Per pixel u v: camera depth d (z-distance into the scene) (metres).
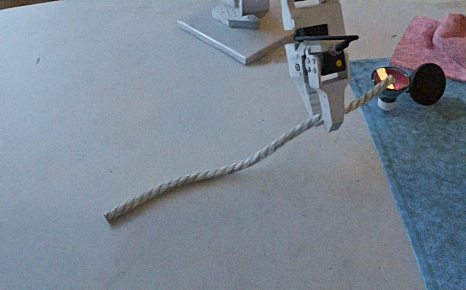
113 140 0.595
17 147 0.599
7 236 0.491
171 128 0.604
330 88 0.481
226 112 0.619
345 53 0.481
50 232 0.493
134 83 0.684
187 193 0.522
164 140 0.588
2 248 0.480
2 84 0.715
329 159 0.544
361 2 0.823
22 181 0.552
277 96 0.636
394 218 0.475
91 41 0.787
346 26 0.762
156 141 0.588
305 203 0.499
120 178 0.545
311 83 0.484
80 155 0.579
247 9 0.711
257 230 0.479
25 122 0.637
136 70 0.708
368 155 0.544
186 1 0.868
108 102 0.655
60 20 0.860
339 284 0.426
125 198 0.522
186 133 0.595
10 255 0.472
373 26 0.758
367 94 0.532
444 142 0.544
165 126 0.607
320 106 0.525
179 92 0.659
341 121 0.499
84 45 0.779
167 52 0.739
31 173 0.562
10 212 0.517
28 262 0.465
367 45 0.716
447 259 0.429
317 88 0.478
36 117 0.643
